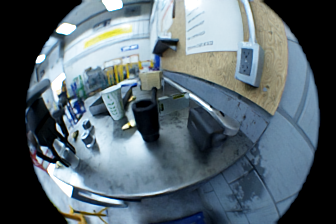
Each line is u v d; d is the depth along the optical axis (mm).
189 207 529
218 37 190
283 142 78
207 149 174
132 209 464
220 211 282
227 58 205
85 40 1692
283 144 77
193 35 315
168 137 206
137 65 4130
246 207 123
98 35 2013
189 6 192
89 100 3284
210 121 150
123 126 237
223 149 169
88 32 1424
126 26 2444
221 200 307
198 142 174
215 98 317
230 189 263
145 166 142
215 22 155
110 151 160
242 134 202
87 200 137
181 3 220
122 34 2715
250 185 160
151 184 113
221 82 271
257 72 105
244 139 185
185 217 420
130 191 97
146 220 382
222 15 107
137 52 3767
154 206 538
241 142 178
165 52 922
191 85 489
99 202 210
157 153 168
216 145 139
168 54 820
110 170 121
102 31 1973
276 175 71
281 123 89
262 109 150
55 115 1351
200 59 348
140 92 508
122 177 116
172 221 378
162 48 769
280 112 91
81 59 2353
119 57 3544
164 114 289
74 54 1770
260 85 128
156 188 108
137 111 139
